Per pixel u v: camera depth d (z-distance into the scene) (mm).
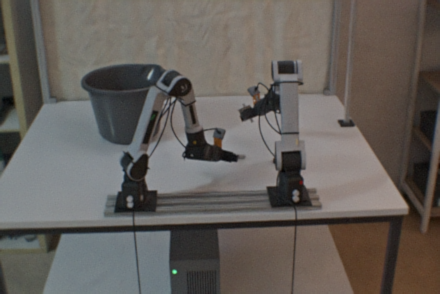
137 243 2922
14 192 2000
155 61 2740
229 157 2031
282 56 2761
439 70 3456
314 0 2669
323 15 2693
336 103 2723
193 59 2757
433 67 3446
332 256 2805
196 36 2709
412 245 3266
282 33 2716
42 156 2253
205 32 2697
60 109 2695
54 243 3324
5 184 2052
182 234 2514
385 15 3301
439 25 3342
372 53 3389
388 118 3565
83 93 2794
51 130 2478
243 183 2046
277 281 2641
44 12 2619
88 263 2772
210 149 1941
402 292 2900
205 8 2652
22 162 2208
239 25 2694
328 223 1903
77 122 2553
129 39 2694
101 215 1865
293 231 3005
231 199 1908
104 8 2634
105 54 2719
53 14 2633
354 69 3423
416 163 3606
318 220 1897
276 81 1859
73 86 2771
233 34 2715
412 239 3320
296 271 2705
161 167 2161
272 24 2708
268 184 2037
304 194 1919
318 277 2662
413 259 3147
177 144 2338
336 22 2672
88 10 2627
